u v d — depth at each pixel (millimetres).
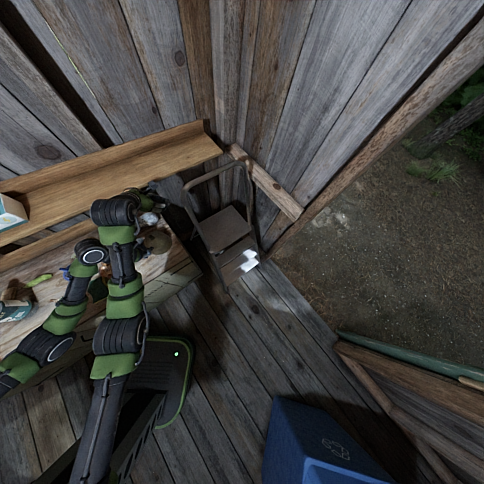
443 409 955
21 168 640
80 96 587
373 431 1362
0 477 1065
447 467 1288
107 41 529
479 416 665
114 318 448
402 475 1272
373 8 381
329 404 1405
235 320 1595
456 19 313
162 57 637
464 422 880
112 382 395
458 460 980
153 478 1132
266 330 1588
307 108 622
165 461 1176
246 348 1509
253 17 595
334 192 621
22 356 511
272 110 749
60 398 1244
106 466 352
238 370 1434
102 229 414
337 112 552
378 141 432
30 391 1243
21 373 483
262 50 635
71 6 448
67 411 1225
